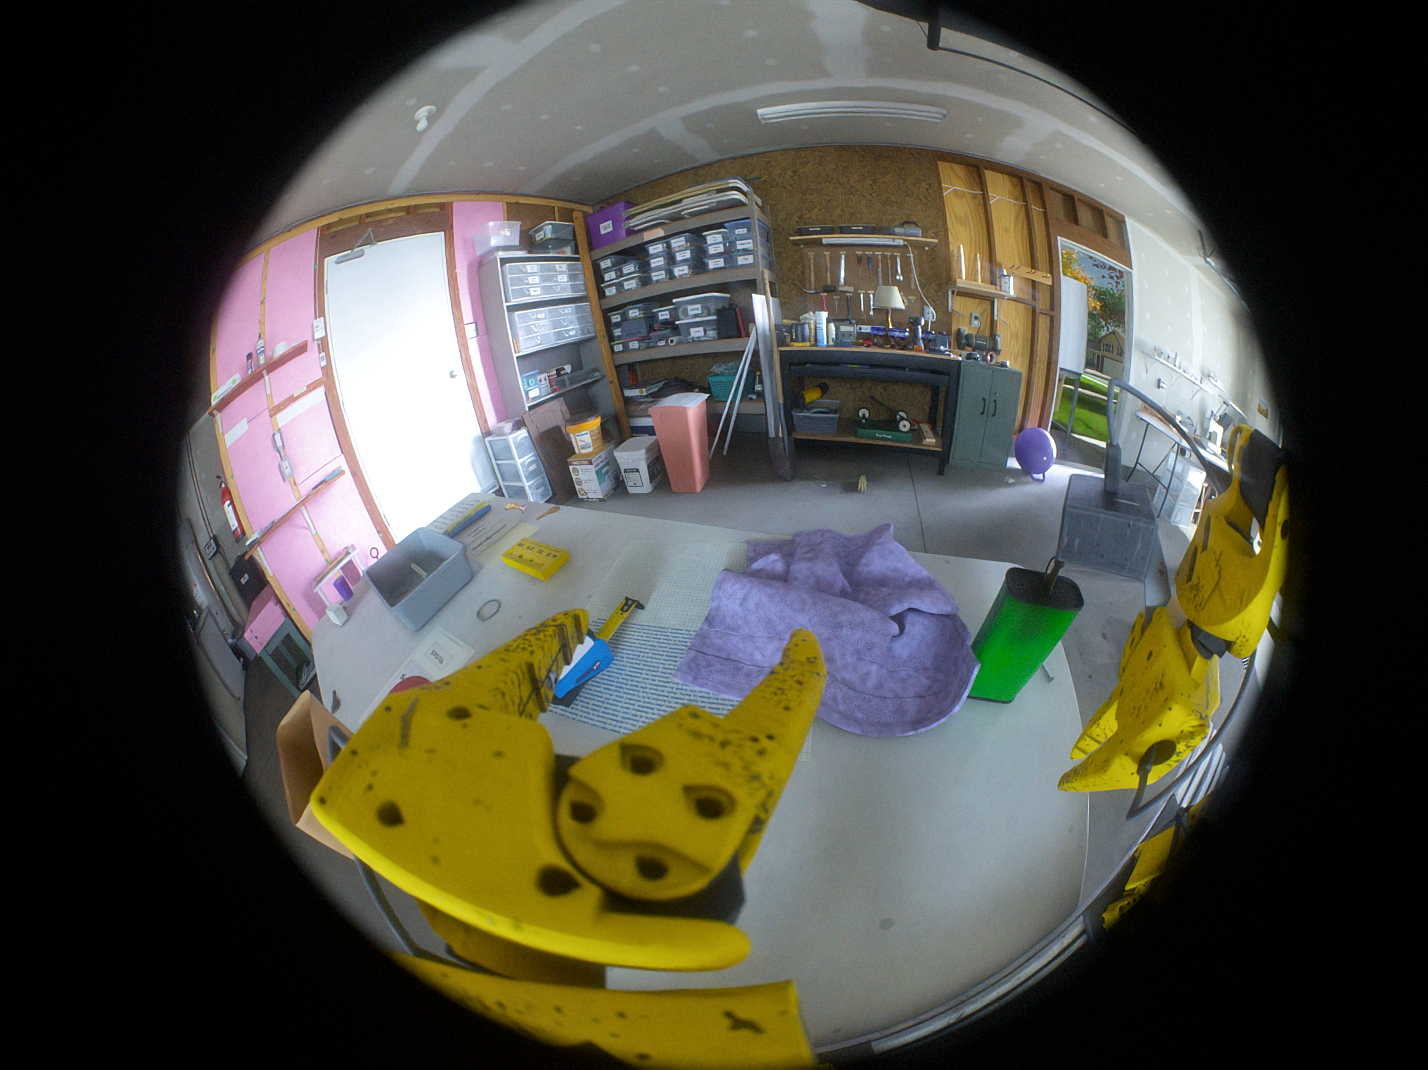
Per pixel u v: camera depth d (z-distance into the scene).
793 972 0.069
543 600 0.399
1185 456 0.972
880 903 0.106
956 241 1.695
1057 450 2.429
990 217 1.386
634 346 2.658
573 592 0.410
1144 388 1.307
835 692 0.247
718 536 0.488
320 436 0.879
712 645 0.322
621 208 1.967
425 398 1.562
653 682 0.293
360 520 1.224
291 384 0.586
